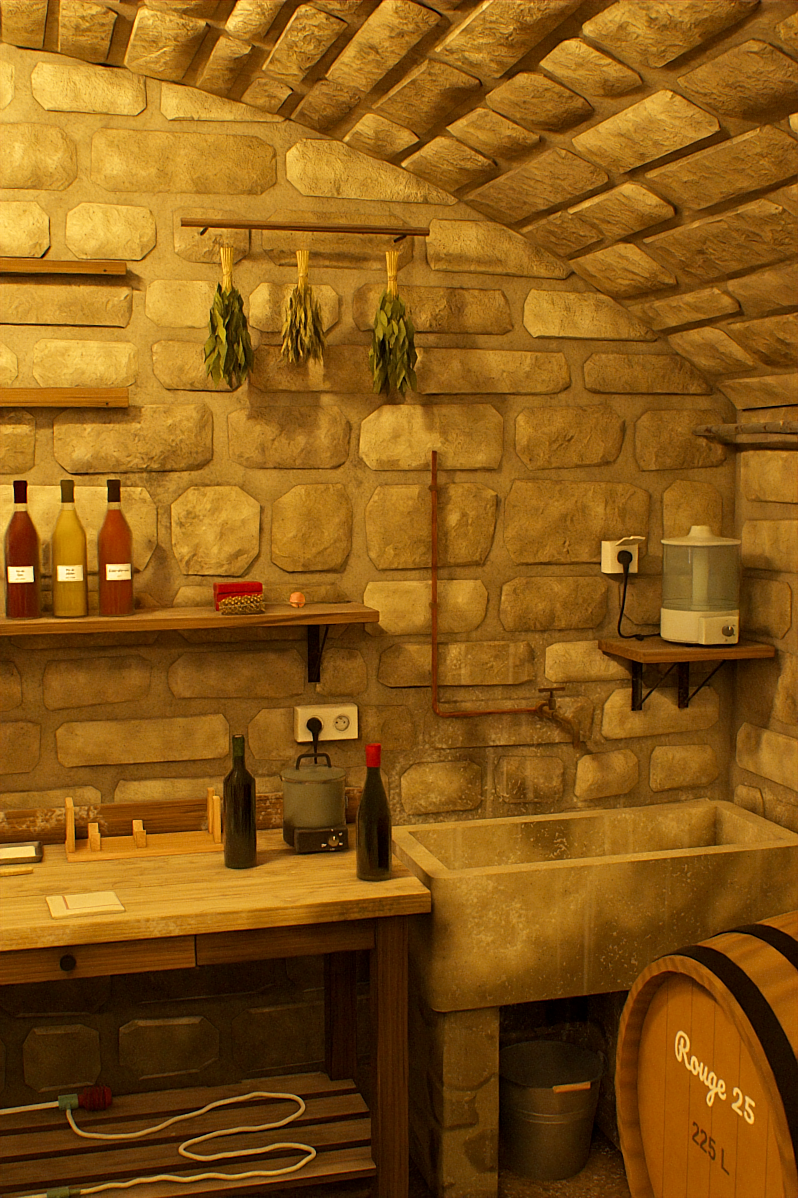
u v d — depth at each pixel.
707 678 3.644
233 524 3.414
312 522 3.471
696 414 3.734
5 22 2.976
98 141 3.250
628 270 3.335
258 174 3.359
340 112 3.156
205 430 3.381
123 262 3.244
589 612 3.697
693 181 2.701
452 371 3.536
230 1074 3.557
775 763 3.613
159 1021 3.479
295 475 3.465
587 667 3.714
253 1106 3.333
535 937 3.198
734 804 3.767
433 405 3.537
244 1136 3.182
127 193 3.292
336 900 2.900
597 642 3.722
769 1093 1.807
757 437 3.681
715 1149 2.014
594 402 3.666
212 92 3.253
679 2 2.091
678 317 3.433
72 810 3.182
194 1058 3.511
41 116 3.222
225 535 3.411
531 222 3.412
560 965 3.223
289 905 2.872
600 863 3.225
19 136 3.198
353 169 3.415
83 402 3.248
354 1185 3.385
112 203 3.284
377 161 3.433
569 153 2.875
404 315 3.348
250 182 3.358
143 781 3.416
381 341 3.345
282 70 2.974
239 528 3.419
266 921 2.861
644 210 2.950
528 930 3.191
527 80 2.590
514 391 3.588
